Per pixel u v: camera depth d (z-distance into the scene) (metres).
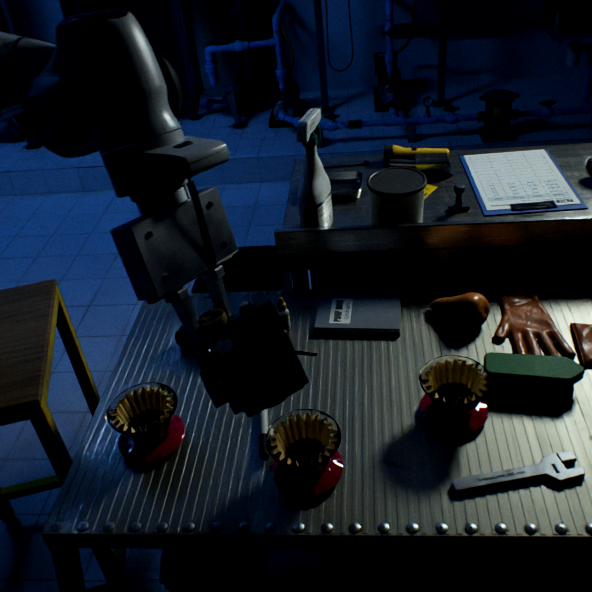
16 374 1.291
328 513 0.970
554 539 0.909
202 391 1.203
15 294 1.525
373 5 4.006
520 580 0.968
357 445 1.069
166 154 0.623
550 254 1.379
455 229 1.359
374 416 1.115
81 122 0.658
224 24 3.639
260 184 3.625
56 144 0.686
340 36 4.125
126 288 2.907
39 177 3.722
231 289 1.883
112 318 2.735
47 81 0.661
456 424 1.066
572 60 3.585
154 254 0.661
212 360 0.713
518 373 1.107
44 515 1.959
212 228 0.728
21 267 3.136
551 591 0.980
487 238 1.366
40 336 1.385
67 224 3.449
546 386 1.112
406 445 1.059
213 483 1.033
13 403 1.224
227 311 0.749
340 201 1.602
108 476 1.064
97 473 1.071
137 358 1.297
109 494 1.034
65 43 0.624
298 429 1.036
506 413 1.095
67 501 1.030
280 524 0.962
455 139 3.511
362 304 1.354
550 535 0.908
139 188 0.650
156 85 0.644
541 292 1.352
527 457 1.019
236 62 3.781
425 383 1.060
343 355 1.250
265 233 3.187
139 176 0.642
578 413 1.081
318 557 1.524
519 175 1.617
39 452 2.165
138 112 0.635
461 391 1.088
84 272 3.048
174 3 4.077
